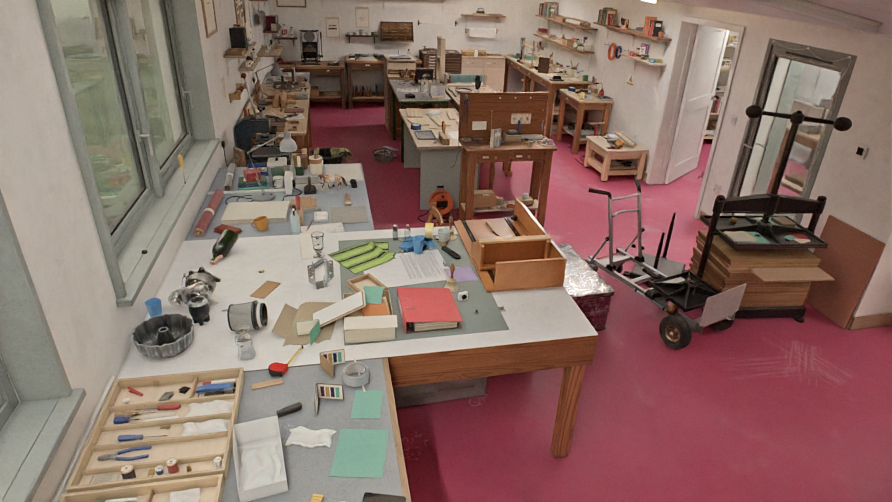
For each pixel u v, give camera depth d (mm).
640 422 3447
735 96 5604
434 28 10286
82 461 1887
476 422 3388
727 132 5757
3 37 1639
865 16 3086
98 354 2173
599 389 3702
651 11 6965
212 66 4651
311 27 9815
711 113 8853
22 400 1817
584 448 3241
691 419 3487
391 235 3653
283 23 9685
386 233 3676
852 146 4341
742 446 3301
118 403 2193
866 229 4268
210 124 4375
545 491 2962
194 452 2000
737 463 3183
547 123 8864
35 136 1799
